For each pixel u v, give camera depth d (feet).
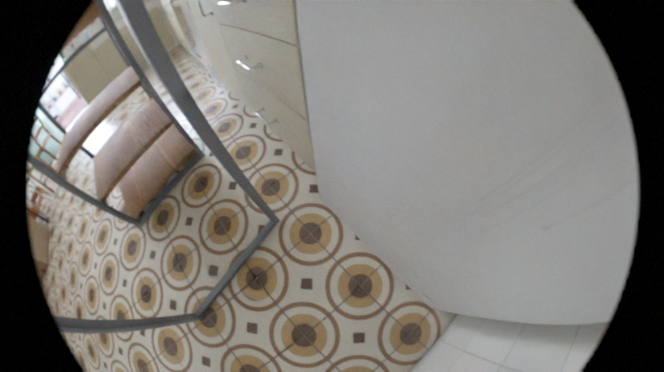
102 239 1.929
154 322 0.994
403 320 1.710
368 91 0.619
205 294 1.781
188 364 1.348
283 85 1.360
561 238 0.307
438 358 1.300
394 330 1.665
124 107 3.759
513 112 0.295
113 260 1.803
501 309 0.694
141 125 1.945
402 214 0.986
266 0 0.763
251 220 2.215
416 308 1.763
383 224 1.263
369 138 0.800
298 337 1.638
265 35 1.062
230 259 1.991
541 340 0.566
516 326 0.859
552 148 0.253
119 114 3.599
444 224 0.748
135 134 1.865
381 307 1.793
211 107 3.240
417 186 0.750
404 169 0.750
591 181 0.188
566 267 0.308
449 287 1.045
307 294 1.853
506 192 0.422
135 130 1.907
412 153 0.657
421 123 0.540
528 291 0.489
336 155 1.152
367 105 0.673
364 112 0.712
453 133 0.469
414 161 0.675
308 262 2.010
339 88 0.722
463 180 0.538
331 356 1.548
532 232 0.394
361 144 0.876
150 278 1.781
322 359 1.531
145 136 1.824
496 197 0.461
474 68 0.308
